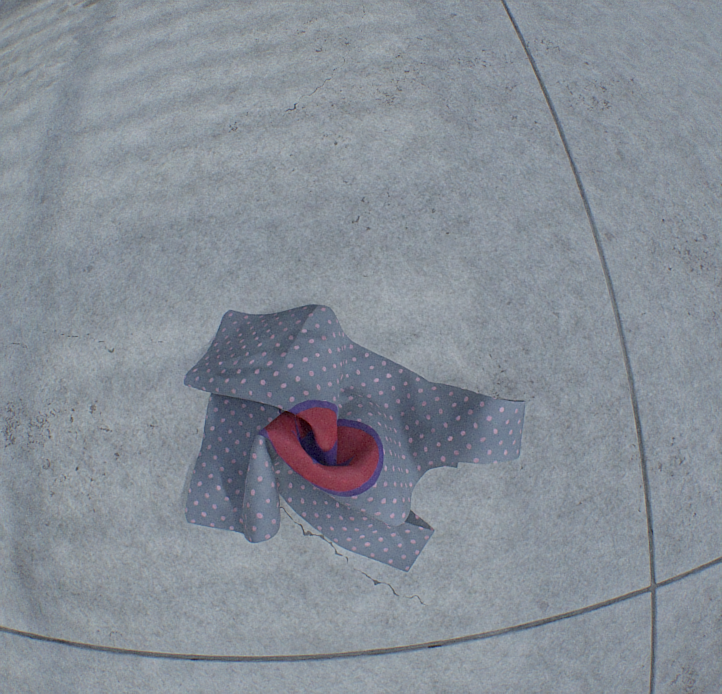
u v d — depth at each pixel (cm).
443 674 35.5
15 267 44.4
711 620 35.8
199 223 45.4
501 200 46.2
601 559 38.0
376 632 36.5
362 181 46.5
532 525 38.8
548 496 39.4
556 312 43.5
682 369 42.2
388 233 45.1
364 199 46.0
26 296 43.5
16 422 40.3
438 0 54.2
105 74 51.2
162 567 37.5
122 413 40.8
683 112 50.7
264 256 44.5
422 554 38.3
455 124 48.5
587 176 47.3
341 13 53.2
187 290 43.7
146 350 42.3
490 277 44.2
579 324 43.2
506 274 44.3
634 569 37.6
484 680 35.3
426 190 46.3
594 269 44.6
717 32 56.8
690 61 53.7
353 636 36.4
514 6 54.4
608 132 49.0
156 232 45.2
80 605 36.1
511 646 36.1
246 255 44.5
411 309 43.4
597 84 50.9
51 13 56.5
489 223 45.6
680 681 34.2
